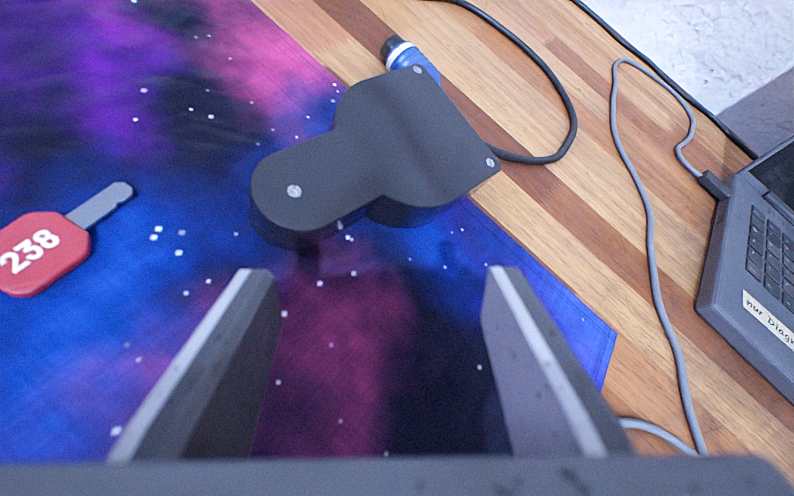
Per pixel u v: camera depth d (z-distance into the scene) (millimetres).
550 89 356
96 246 146
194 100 195
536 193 272
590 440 55
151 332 140
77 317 133
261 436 138
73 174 155
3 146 150
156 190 165
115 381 129
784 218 387
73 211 145
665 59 550
